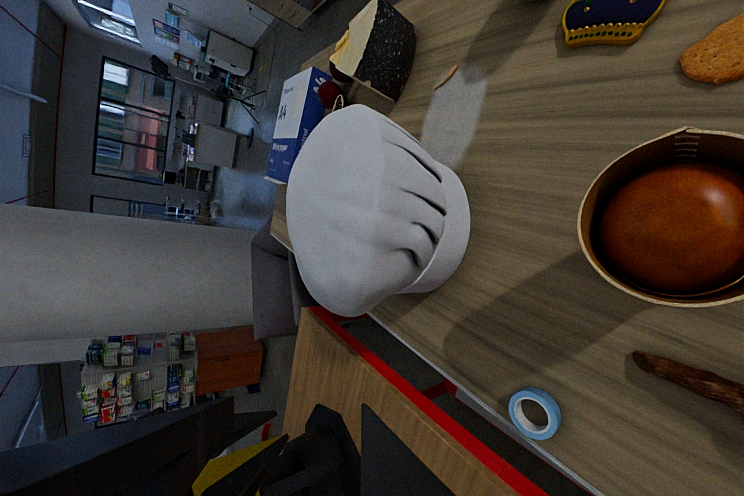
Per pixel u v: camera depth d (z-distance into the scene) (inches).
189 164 316.77
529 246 11.16
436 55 15.89
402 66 16.94
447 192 12.43
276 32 172.17
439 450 12.55
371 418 2.79
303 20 120.31
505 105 12.33
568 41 9.98
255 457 8.37
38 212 56.99
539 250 10.84
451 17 15.12
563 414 9.64
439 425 13.50
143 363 104.99
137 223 69.66
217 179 323.25
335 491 16.96
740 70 6.34
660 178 4.94
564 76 10.35
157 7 174.74
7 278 48.16
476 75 13.62
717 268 4.35
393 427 15.08
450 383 45.95
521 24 11.82
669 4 7.69
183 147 324.81
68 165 265.36
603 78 9.28
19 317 50.61
